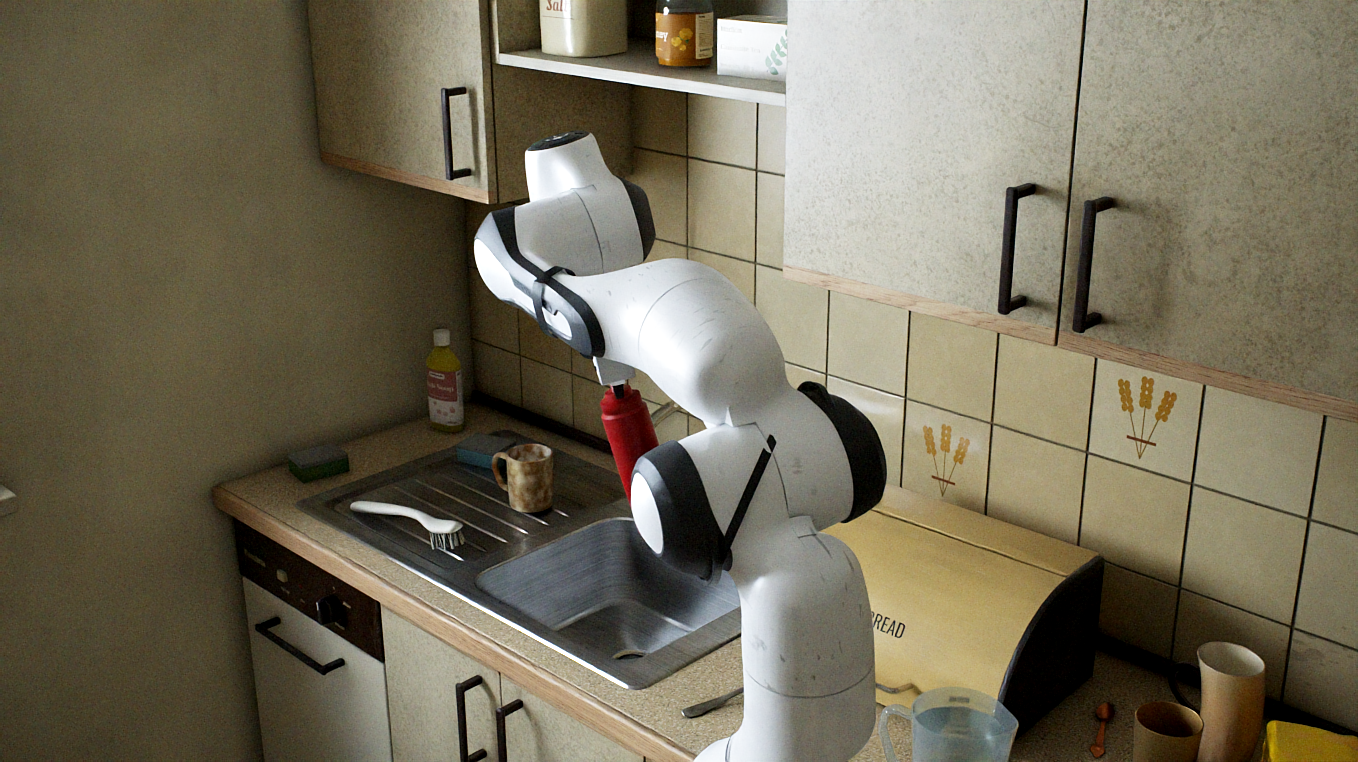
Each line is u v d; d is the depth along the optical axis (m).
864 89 1.726
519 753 2.137
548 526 2.449
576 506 2.522
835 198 1.797
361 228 2.703
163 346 2.471
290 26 2.502
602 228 1.455
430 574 2.274
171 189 2.415
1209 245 1.473
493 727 2.169
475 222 2.848
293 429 2.699
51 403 2.353
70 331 2.348
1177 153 1.473
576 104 2.370
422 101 2.345
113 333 2.401
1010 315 1.661
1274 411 1.798
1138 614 2.008
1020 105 1.585
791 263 1.875
